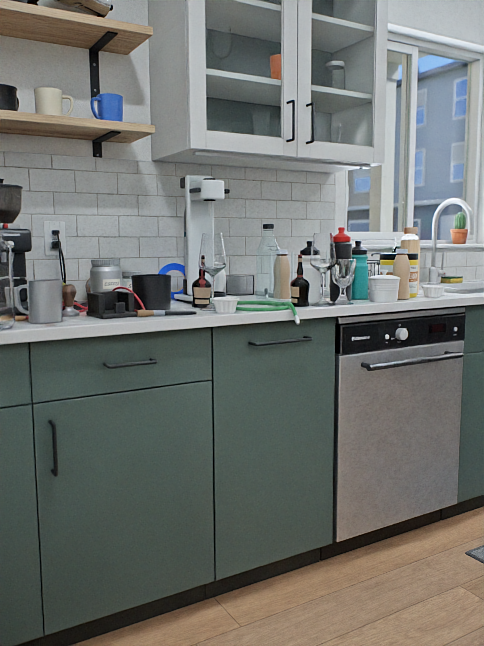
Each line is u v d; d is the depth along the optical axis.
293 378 1.887
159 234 2.239
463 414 2.315
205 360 1.722
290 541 1.951
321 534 2.015
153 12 2.092
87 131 1.917
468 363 2.298
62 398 1.527
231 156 2.047
